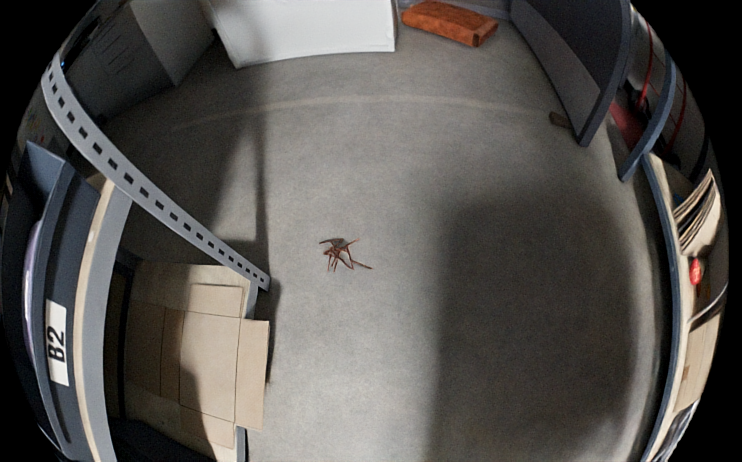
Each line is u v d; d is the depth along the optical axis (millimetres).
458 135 846
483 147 822
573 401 545
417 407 611
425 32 1092
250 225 821
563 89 799
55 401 107
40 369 94
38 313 123
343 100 953
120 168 262
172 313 644
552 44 757
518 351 621
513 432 551
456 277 703
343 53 1072
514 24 1091
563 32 621
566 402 549
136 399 574
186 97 1150
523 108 868
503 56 992
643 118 828
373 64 1017
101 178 273
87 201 231
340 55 1068
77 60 502
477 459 541
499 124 849
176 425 546
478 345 641
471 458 545
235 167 908
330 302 719
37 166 142
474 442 560
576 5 402
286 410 638
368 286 722
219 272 671
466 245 727
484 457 540
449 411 597
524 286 672
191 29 1128
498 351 629
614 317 595
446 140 844
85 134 180
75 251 215
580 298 635
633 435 415
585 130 710
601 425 489
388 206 788
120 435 343
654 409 413
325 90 986
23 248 195
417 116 889
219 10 800
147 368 599
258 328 608
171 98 1188
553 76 853
